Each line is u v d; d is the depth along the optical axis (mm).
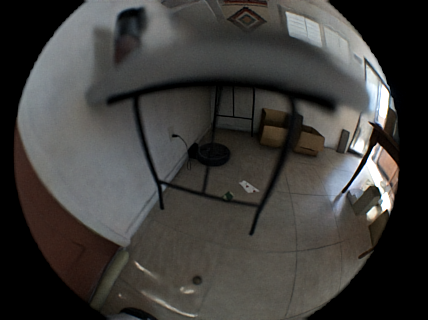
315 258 250
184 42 84
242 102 1448
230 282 292
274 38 58
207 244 479
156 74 114
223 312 141
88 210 248
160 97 601
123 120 402
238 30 65
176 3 255
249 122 1574
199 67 99
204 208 673
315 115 1118
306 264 249
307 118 1199
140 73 118
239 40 71
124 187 449
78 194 217
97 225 264
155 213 628
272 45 64
